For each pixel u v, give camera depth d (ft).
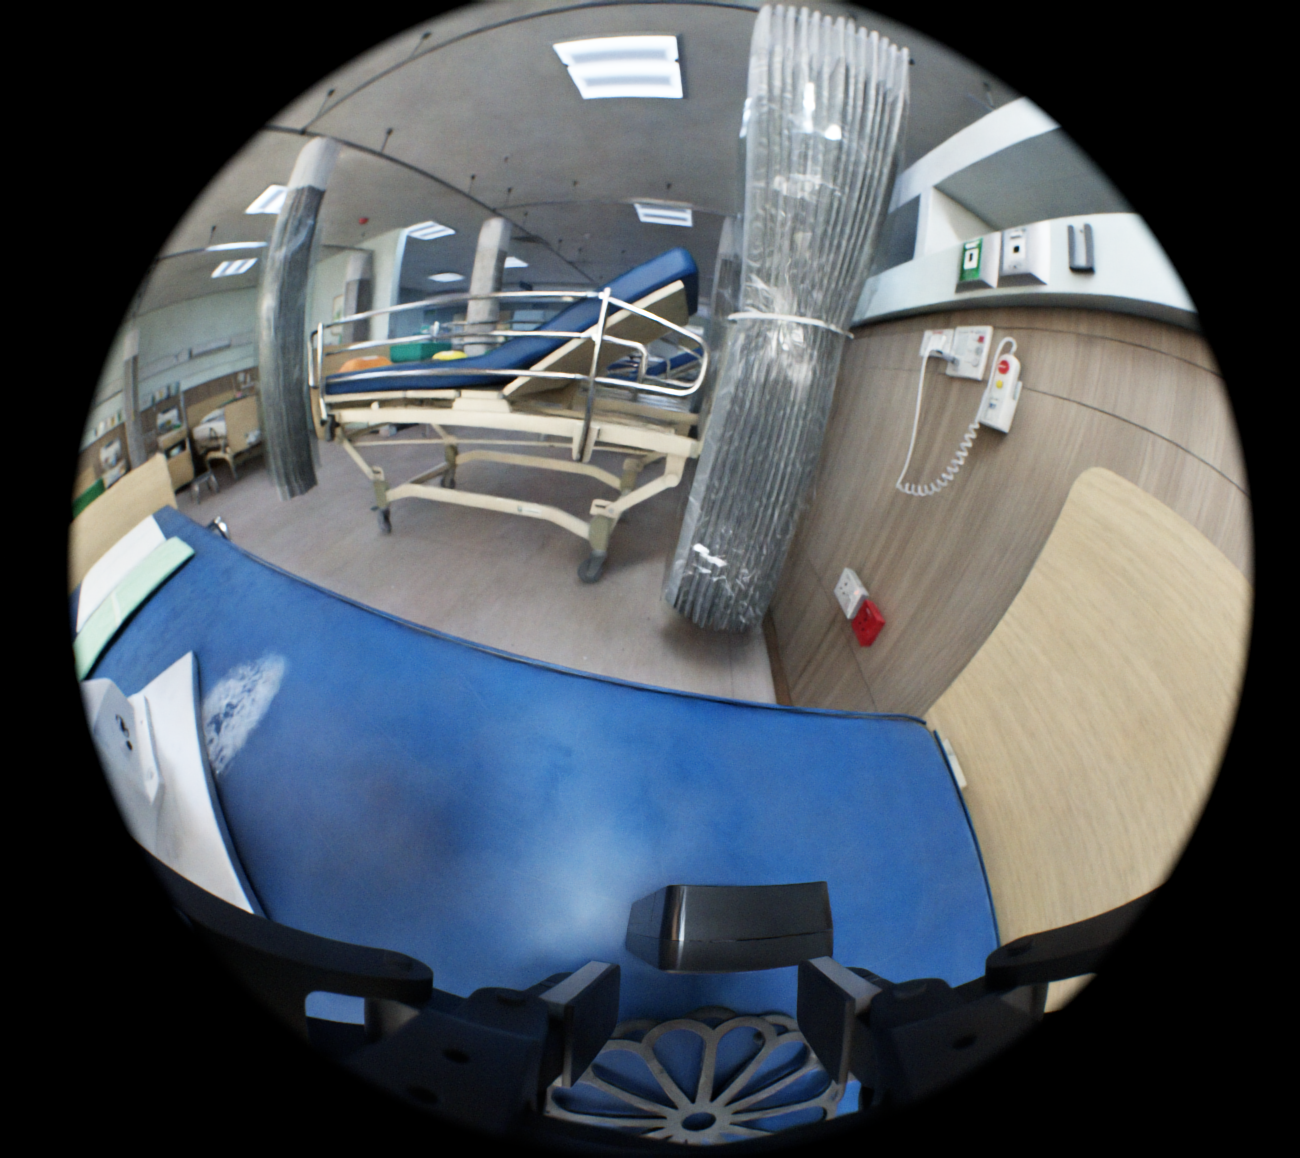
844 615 2.917
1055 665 0.633
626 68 1.387
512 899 0.434
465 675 0.888
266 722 0.496
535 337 3.320
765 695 4.031
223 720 0.399
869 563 2.655
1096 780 0.314
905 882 0.502
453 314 24.984
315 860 0.313
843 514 3.265
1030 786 0.565
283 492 3.690
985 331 1.223
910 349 2.135
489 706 0.821
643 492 4.472
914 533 2.094
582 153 4.166
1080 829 0.284
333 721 0.615
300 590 0.930
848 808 0.708
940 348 1.695
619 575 5.679
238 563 0.899
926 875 0.505
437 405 5.240
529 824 0.583
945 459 1.790
